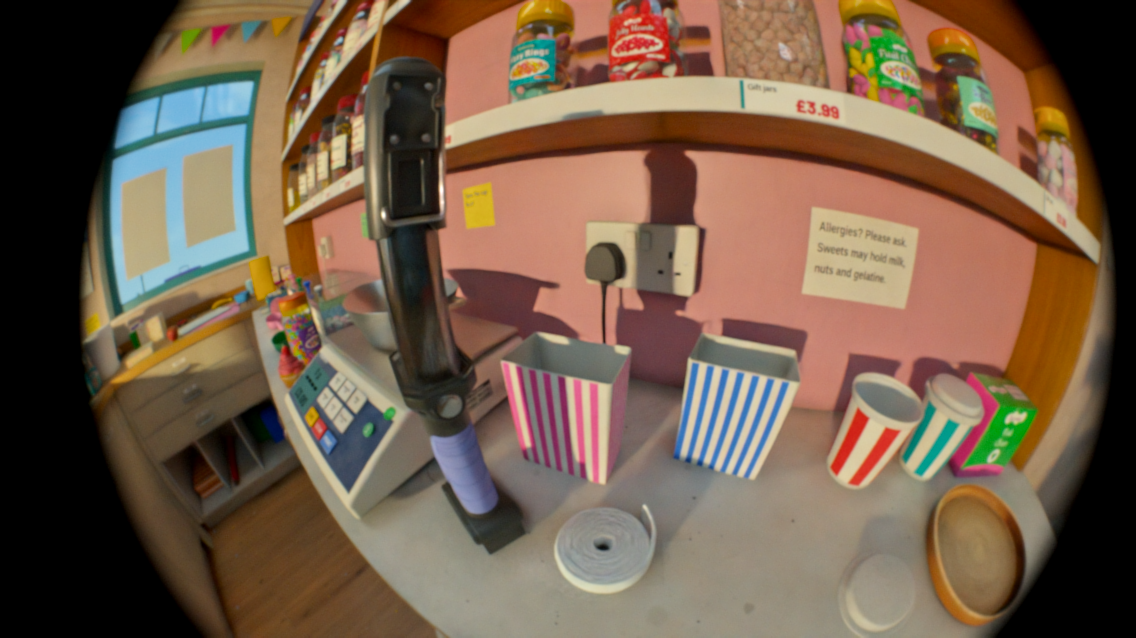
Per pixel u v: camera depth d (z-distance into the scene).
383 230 0.101
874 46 0.106
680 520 0.222
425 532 0.190
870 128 0.124
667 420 0.364
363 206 0.660
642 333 0.429
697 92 0.170
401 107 0.086
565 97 0.209
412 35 0.322
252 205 0.908
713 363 0.308
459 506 0.197
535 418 0.263
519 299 0.503
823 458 0.261
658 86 0.179
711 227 0.344
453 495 0.211
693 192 0.339
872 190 0.238
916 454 0.182
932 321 0.233
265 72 0.574
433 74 0.092
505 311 0.526
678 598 0.147
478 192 0.469
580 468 0.271
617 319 0.438
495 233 0.481
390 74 0.075
